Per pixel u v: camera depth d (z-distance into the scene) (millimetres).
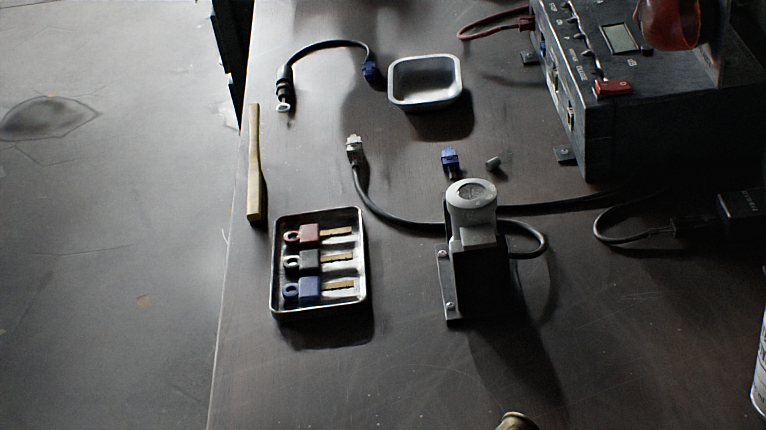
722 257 735
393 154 903
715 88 781
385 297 750
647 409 632
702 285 714
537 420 637
